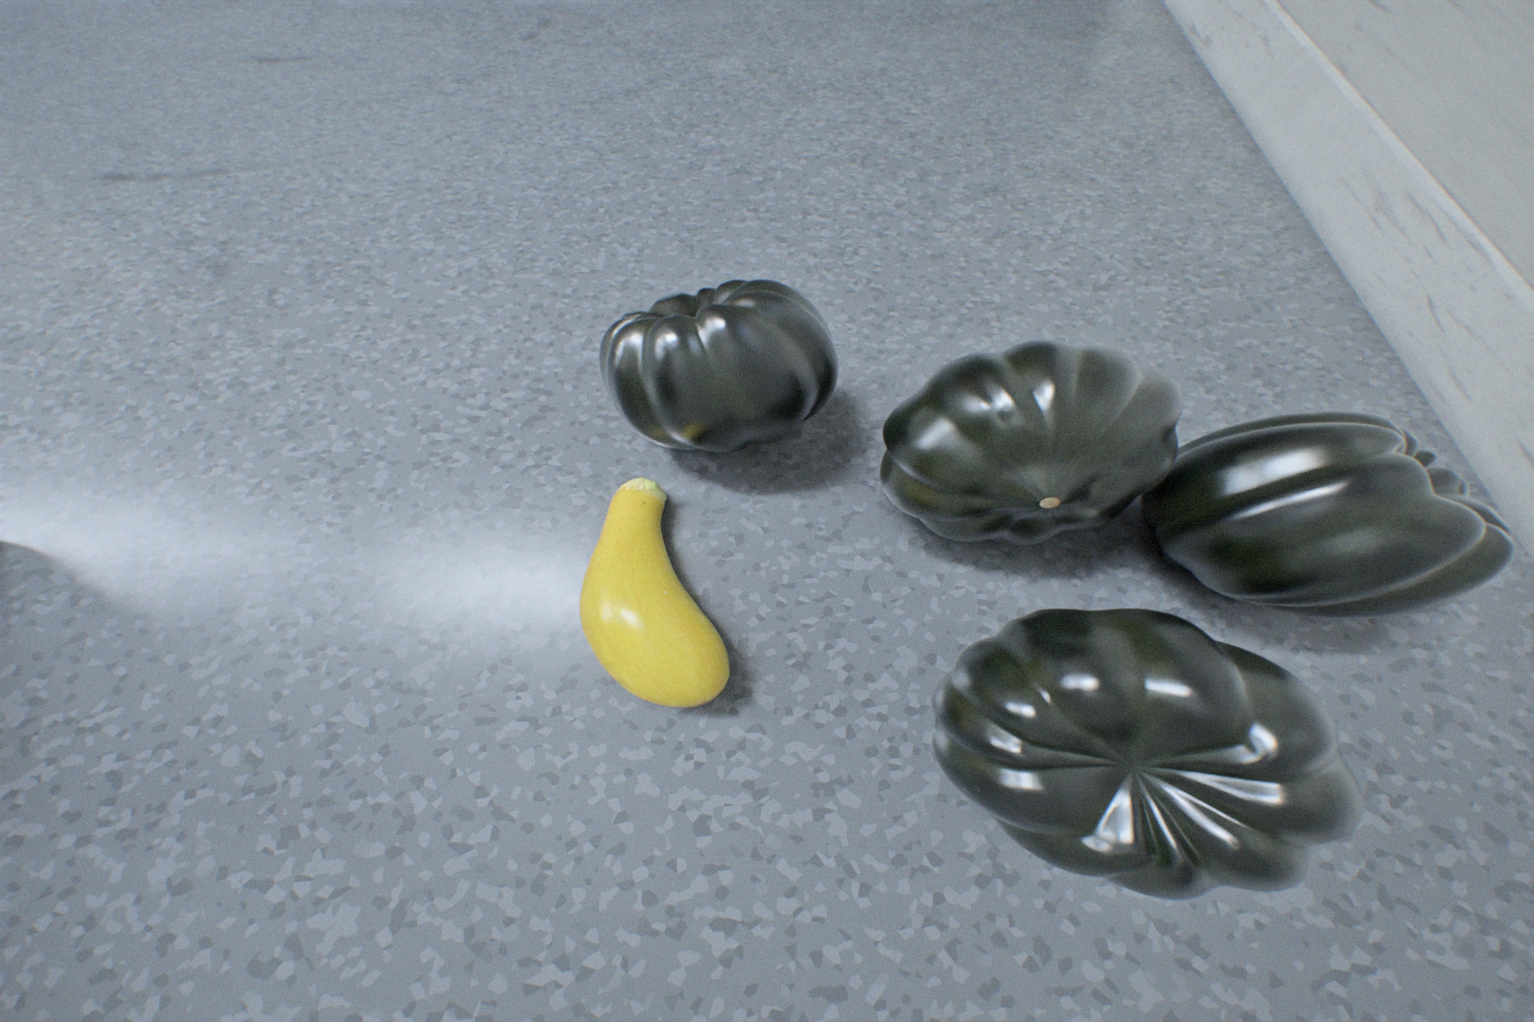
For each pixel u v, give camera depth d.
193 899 0.259
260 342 0.430
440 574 0.337
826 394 0.317
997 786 0.210
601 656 0.268
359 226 0.498
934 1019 0.239
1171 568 0.340
